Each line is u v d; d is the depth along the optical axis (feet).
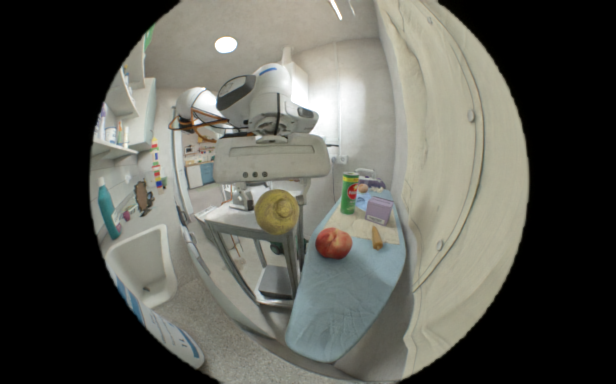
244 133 0.619
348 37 2.151
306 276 0.767
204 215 4.011
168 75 1.543
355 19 1.257
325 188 4.103
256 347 0.172
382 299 0.481
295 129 0.775
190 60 1.672
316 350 0.211
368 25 1.365
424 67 0.244
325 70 3.057
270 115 0.581
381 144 2.955
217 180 0.511
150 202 1.117
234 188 6.973
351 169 3.544
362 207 1.829
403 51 0.332
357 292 0.589
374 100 2.706
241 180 0.556
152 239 0.609
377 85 2.514
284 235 1.229
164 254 0.479
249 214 1.505
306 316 0.445
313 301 0.556
